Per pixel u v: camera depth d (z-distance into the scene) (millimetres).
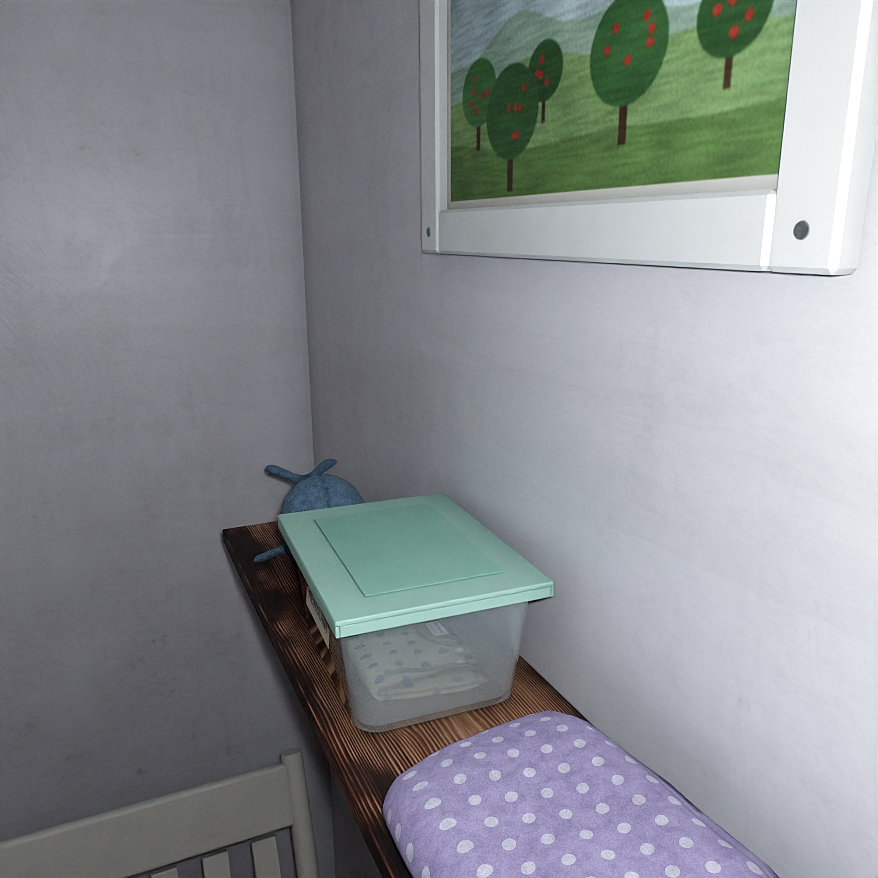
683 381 475
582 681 621
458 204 707
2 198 1067
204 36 1124
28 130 1061
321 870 1557
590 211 510
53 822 1302
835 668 396
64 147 1083
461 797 467
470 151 674
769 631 434
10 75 1038
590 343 559
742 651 455
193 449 1255
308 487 860
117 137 1108
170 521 1267
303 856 1237
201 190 1170
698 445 469
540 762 497
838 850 407
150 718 1331
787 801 436
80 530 1211
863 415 365
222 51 1138
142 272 1162
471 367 741
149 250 1159
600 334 547
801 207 361
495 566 627
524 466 668
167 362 1207
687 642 499
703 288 451
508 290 659
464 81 670
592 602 595
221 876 1197
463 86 673
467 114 672
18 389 1129
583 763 494
